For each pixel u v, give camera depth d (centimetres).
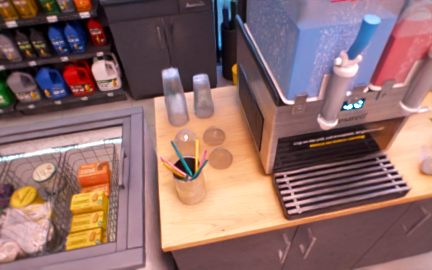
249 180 89.0
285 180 83.3
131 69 222.2
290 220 78.9
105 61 228.9
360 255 126.4
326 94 60.3
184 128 105.1
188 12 198.4
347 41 52.5
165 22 200.3
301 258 112.9
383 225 102.6
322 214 80.4
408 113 65.4
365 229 102.0
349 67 51.9
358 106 70.9
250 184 88.0
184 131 104.1
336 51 53.7
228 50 245.0
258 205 83.1
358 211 83.0
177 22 201.9
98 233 101.1
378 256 133.7
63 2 191.3
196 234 78.0
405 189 79.4
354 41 47.7
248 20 81.7
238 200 84.5
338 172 89.0
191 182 75.4
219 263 99.1
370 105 71.9
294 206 82.0
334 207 78.1
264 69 70.1
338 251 115.5
